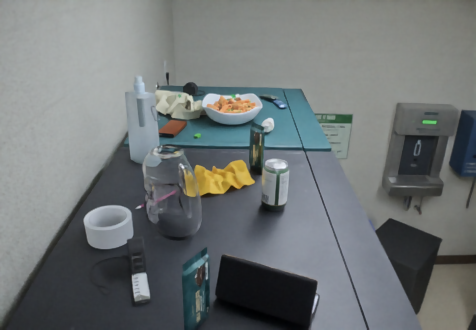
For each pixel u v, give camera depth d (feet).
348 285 2.609
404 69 9.660
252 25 9.273
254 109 5.063
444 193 11.096
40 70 3.058
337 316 2.372
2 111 2.547
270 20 9.223
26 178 2.890
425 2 8.987
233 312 2.390
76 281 2.600
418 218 11.447
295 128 5.169
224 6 9.107
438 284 11.325
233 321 2.329
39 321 2.280
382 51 9.488
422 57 9.530
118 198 3.542
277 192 3.281
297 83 9.833
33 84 2.956
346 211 3.433
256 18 9.209
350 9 9.100
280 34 9.351
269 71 9.715
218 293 2.420
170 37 8.984
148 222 3.216
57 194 3.418
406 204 11.066
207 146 4.655
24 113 2.838
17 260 2.758
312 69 9.686
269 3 9.069
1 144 2.553
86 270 2.698
